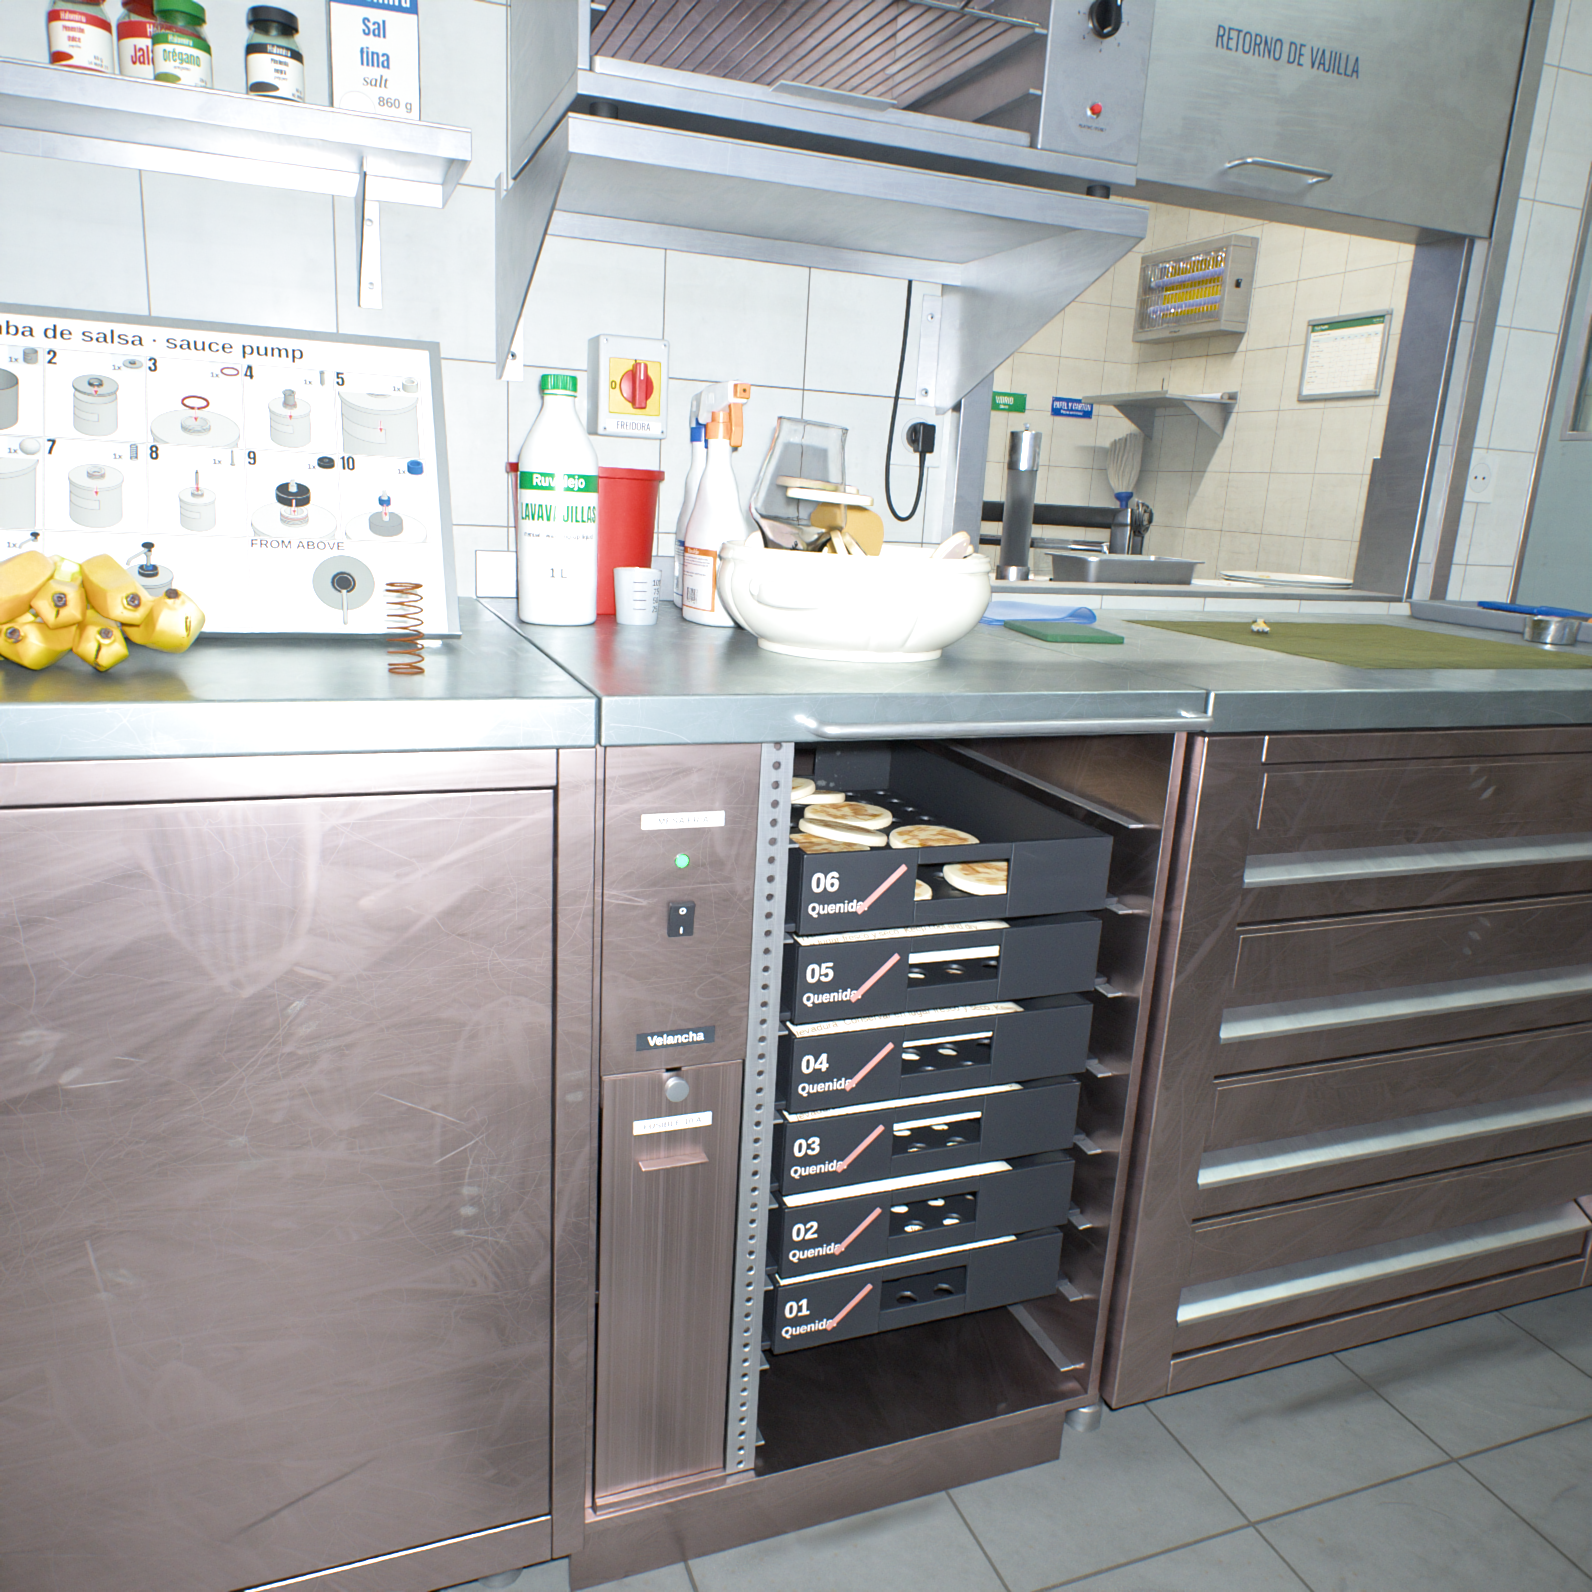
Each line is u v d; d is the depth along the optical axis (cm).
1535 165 204.5
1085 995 131.6
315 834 88.5
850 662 118.7
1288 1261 138.5
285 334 117.8
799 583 114.0
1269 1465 143.2
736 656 118.4
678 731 96.2
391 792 90.4
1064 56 125.3
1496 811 132.3
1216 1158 132.8
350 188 143.8
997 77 133.4
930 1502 135.3
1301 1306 141.5
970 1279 129.5
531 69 129.7
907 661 120.9
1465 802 130.2
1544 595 319.0
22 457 107.0
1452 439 212.7
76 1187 88.6
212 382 114.3
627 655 115.0
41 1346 90.5
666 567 167.1
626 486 143.8
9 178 132.4
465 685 94.4
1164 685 115.1
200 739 83.6
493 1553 109.1
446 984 94.8
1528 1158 149.5
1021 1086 138.2
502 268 146.5
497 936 95.3
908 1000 117.9
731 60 148.7
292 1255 95.7
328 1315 98.1
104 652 85.5
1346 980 130.6
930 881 127.7
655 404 155.2
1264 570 416.9
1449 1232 151.2
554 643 120.4
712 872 103.8
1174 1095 125.0
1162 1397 153.2
